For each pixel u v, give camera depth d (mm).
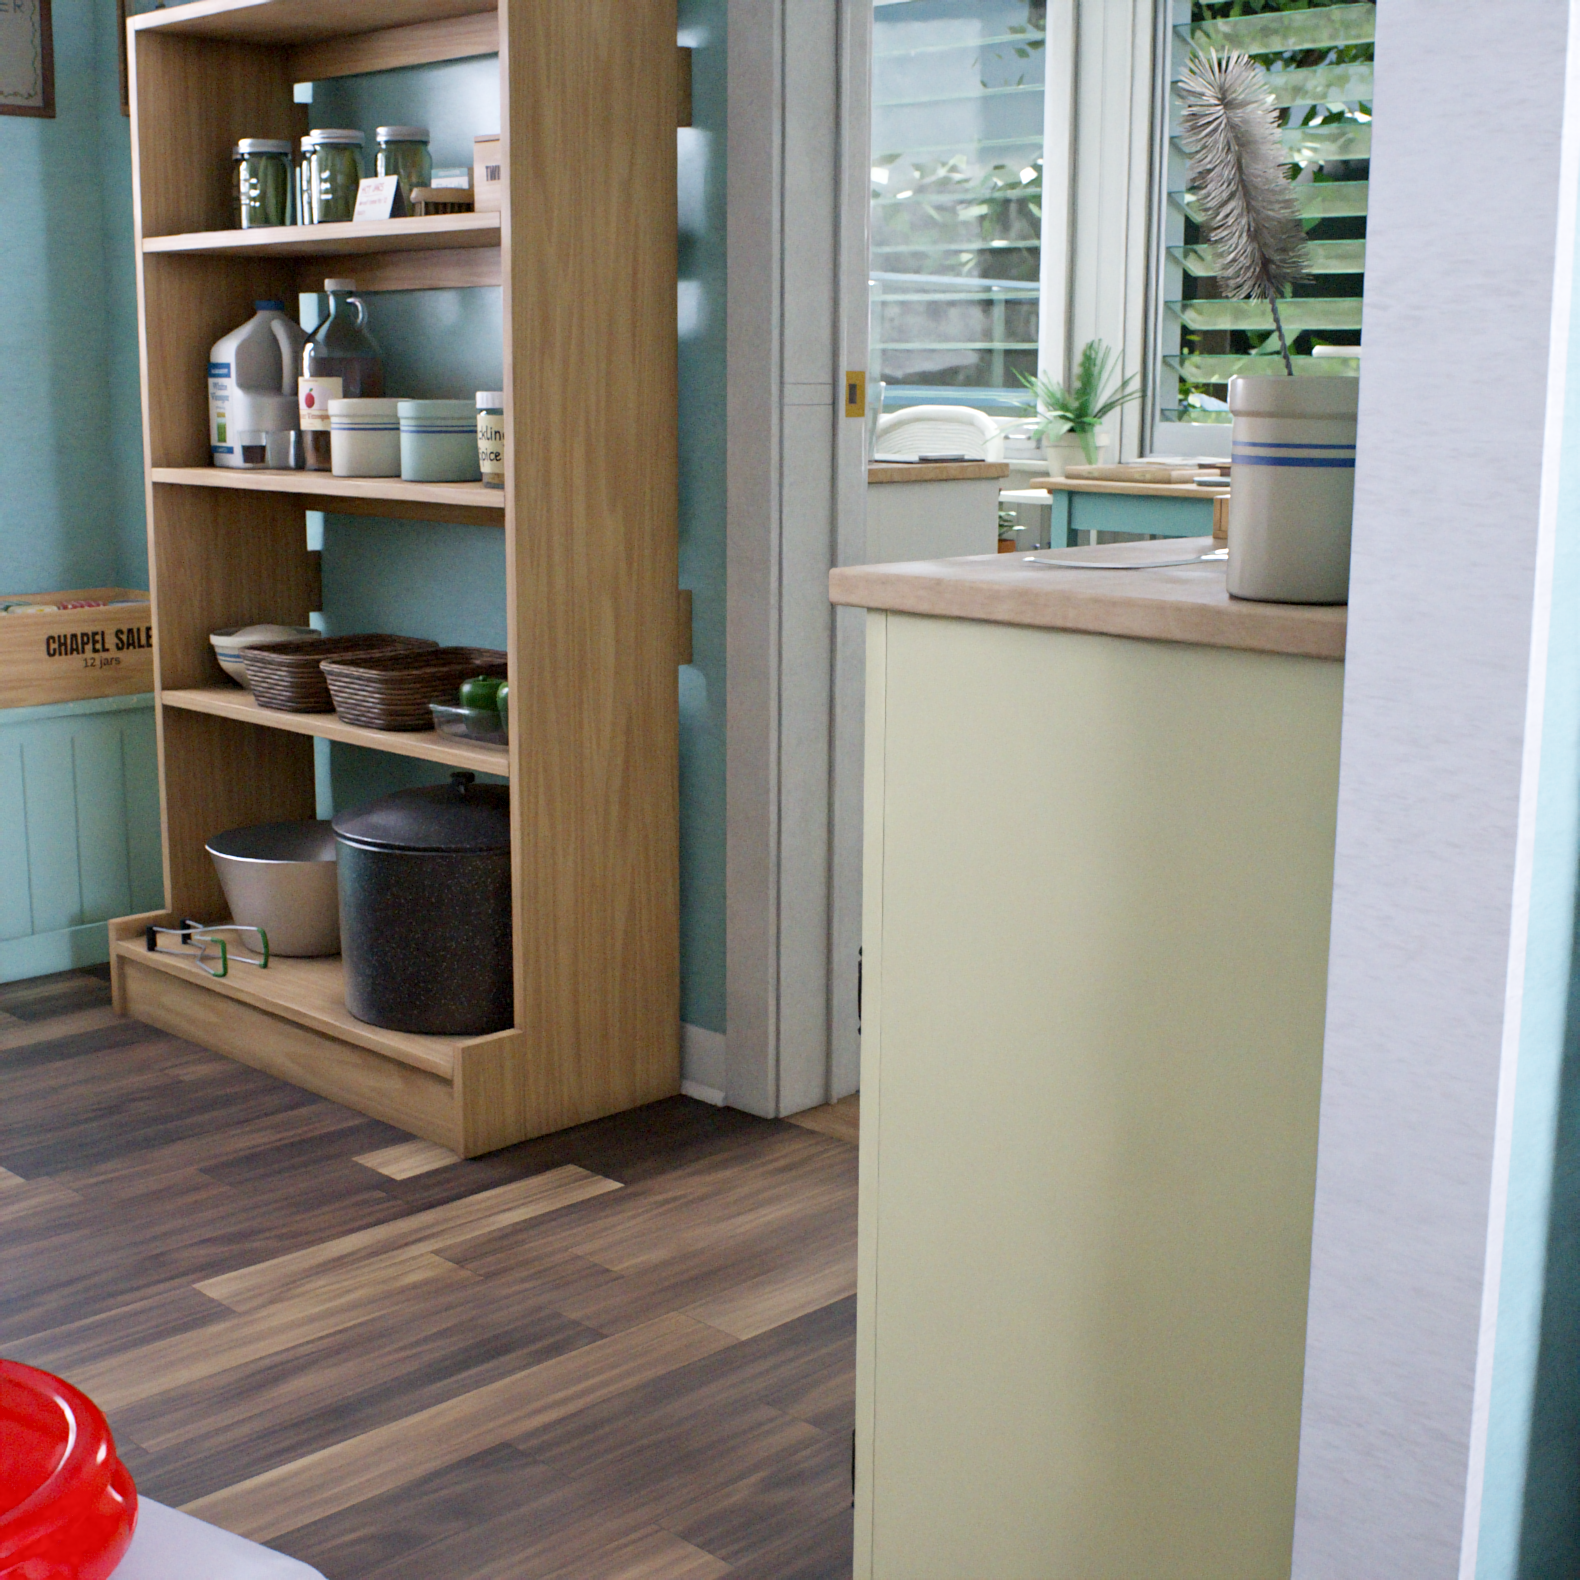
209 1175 2739
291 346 3267
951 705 1457
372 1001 2950
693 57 2817
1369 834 1189
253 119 3355
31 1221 2584
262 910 3269
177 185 3280
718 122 2801
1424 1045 1182
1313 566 1280
